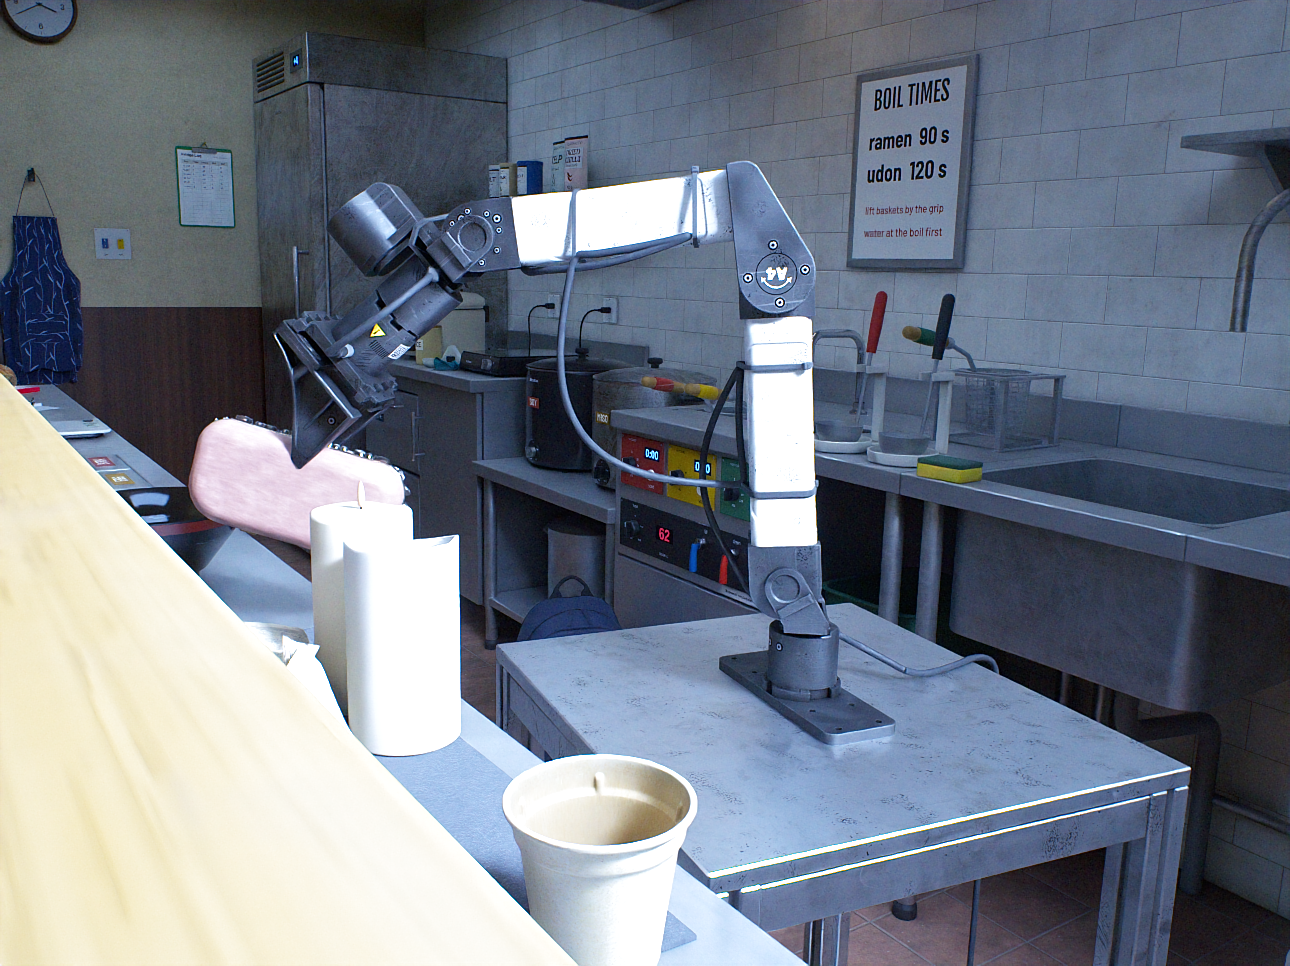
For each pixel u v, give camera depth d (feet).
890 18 8.969
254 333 15.788
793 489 3.106
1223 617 5.331
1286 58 6.498
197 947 0.375
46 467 1.228
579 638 3.796
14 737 0.536
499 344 14.989
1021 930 6.772
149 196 14.729
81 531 0.943
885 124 9.041
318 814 0.468
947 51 8.528
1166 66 7.103
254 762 0.515
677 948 1.860
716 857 2.395
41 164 13.979
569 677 3.432
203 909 0.397
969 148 8.383
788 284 2.935
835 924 4.420
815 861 2.433
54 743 0.530
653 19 11.644
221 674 0.624
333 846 0.442
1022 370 7.645
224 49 14.926
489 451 11.377
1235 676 5.498
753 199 2.903
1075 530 5.484
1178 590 5.312
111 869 0.422
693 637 3.833
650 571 8.795
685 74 11.276
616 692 3.318
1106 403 7.604
